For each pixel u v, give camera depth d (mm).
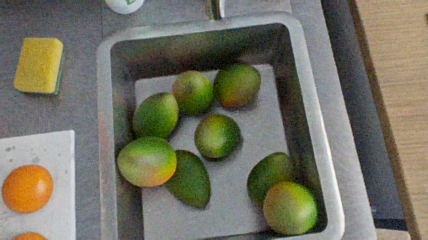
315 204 523
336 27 736
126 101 663
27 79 543
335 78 573
